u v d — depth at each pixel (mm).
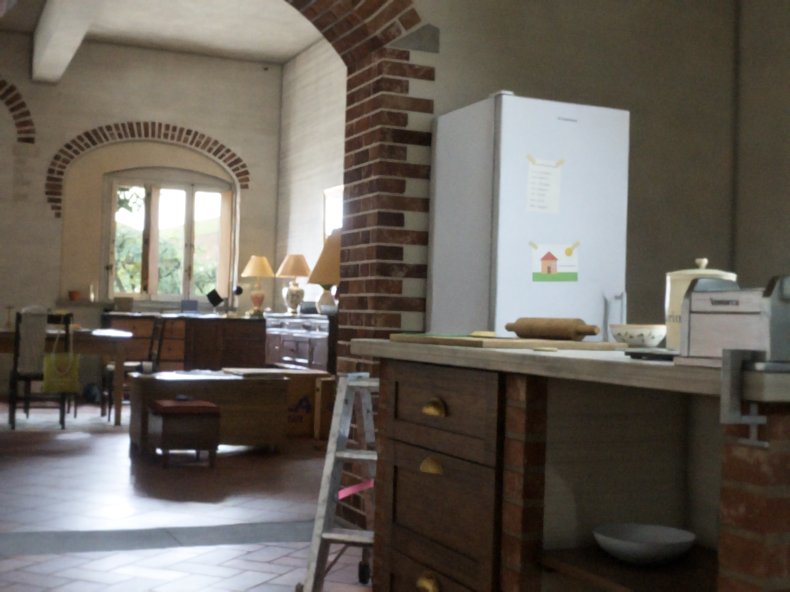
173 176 12757
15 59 11870
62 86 12062
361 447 3779
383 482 2880
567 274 4399
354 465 4961
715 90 5572
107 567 4085
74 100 12111
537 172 4350
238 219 12856
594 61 5287
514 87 5112
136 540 4587
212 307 12669
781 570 1580
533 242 4340
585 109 4442
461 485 2421
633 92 5374
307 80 12170
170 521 5036
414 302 4895
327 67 11563
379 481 2905
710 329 1627
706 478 2313
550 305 4368
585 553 2206
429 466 2524
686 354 1672
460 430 2454
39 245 11951
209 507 5434
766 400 1499
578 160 4426
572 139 4416
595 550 2238
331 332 9728
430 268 4837
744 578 1608
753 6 5530
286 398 7654
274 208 13005
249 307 12873
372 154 4913
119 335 9026
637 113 5382
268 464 7083
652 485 2337
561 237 4391
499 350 2232
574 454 2261
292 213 12474
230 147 12802
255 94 12927
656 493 2341
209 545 4541
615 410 2302
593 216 4451
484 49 5052
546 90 5180
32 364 8517
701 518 2322
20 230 11875
